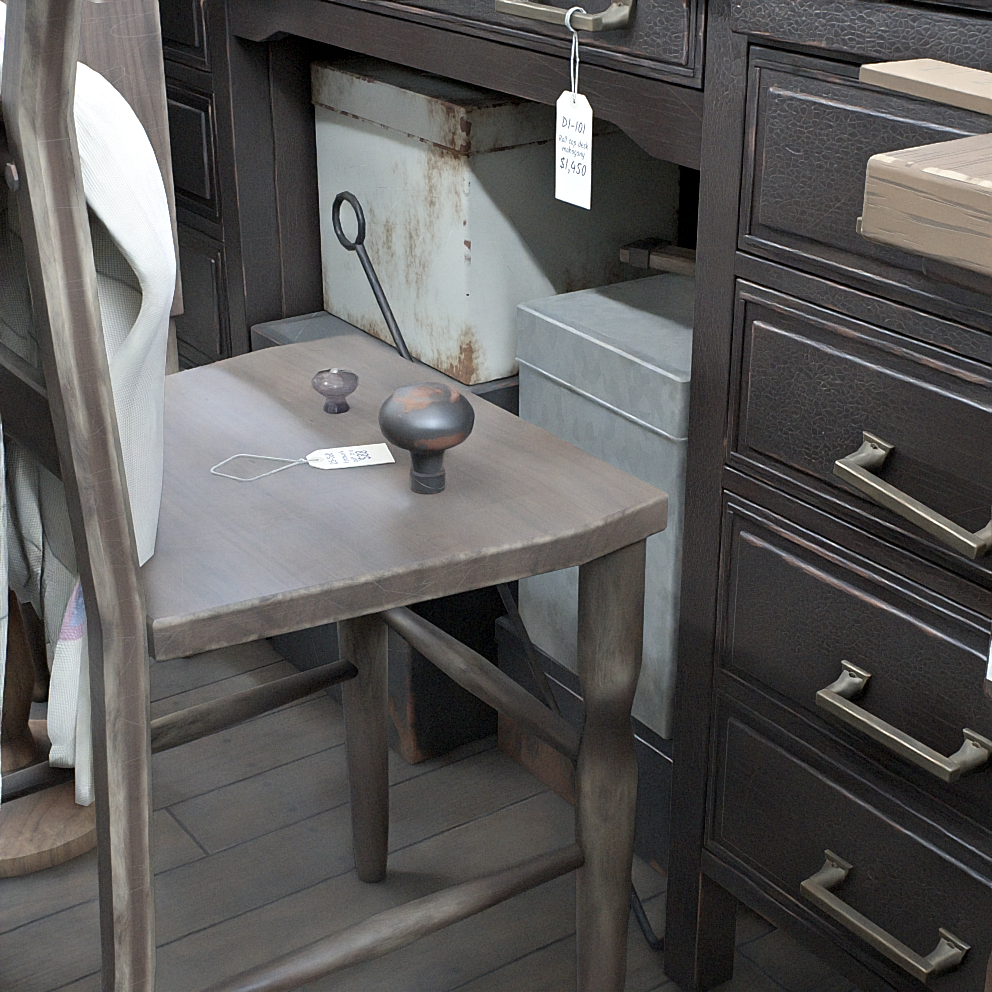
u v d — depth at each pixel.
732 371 1.070
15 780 1.168
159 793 1.521
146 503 0.895
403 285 1.517
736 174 1.025
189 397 1.136
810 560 1.051
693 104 1.047
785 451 1.041
